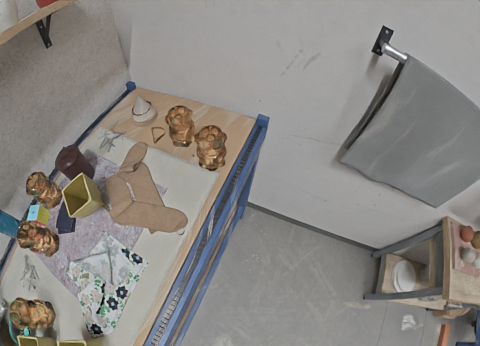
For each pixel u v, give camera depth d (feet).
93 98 2.091
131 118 2.104
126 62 2.342
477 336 1.594
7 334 0.711
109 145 1.958
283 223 4.528
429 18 0.732
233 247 4.186
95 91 2.072
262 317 3.426
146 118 2.087
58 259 1.270
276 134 2.521
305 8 1.179
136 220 1.550
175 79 2.357
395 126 1.384
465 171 1.221
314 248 4.238
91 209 1.405
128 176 1.758
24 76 1.069
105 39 1.802
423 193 1.750
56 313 1.017
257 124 2.220
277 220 4.560
